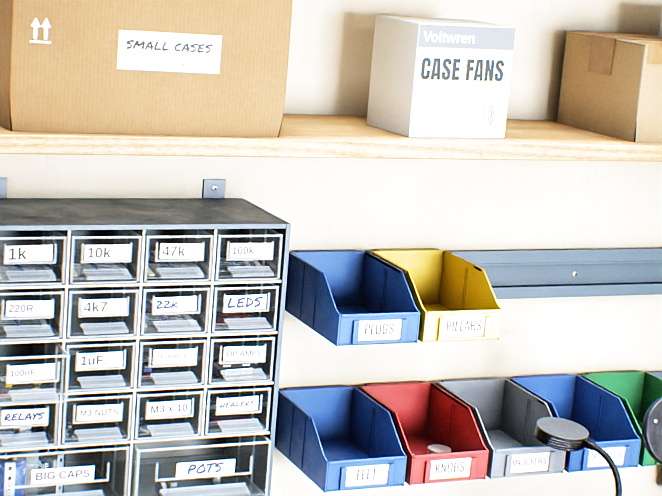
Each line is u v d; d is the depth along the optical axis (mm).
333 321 1835
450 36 1795
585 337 2180
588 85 1987
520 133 1915
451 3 1985
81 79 1615
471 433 1980
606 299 2180
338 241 1994
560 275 2137
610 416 2096
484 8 2006
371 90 1872
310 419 1899
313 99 1937
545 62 2059
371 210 2003
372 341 1841
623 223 2164
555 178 2104
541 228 2112
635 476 2267
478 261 2071
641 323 2213
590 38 1983
